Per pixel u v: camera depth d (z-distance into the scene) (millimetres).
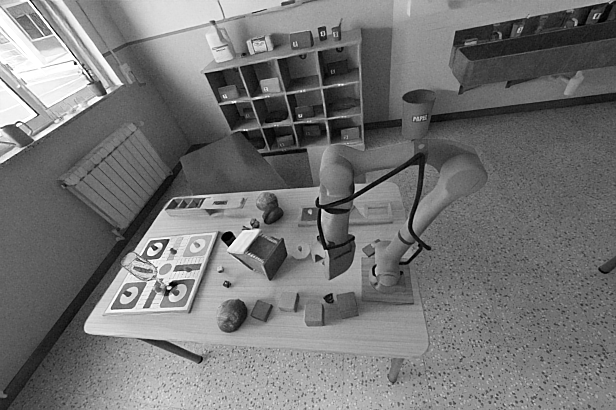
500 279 1399
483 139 2242
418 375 1178
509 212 1680
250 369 1336
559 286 1318
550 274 1366
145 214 2420
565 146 1989
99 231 2003
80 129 1902
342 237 566
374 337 687
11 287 1492
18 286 1523
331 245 575
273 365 1328
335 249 579
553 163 1895
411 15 1849
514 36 1918
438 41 2064
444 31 2010
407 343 662
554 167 1867
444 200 465
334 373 1249
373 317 723
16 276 1516
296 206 1102
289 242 972
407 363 1218
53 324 1683
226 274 927
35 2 1780
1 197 1469
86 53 2058
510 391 1078
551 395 1045
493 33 1929
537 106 2351
